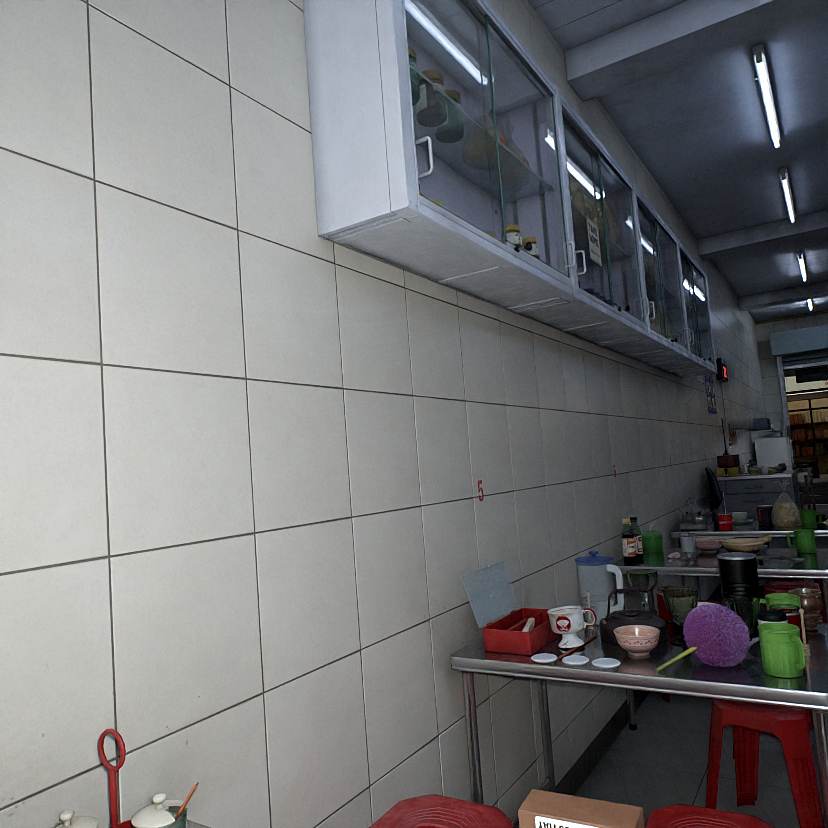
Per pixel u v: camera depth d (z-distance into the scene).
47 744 0.923
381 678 1.573
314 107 1.556
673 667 1.568
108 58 1.119
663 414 4.462
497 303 2.337
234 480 1.255
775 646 1.451
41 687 0.924
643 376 4.095
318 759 1.368
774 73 3.724
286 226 1.454
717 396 6.658
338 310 1.582
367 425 1.630
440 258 1.787
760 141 4.548
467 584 1.968
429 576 1.797
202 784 1.127
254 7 1.440
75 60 1.067
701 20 3.025
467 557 1.985
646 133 4.313
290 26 1.538
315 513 1.437
